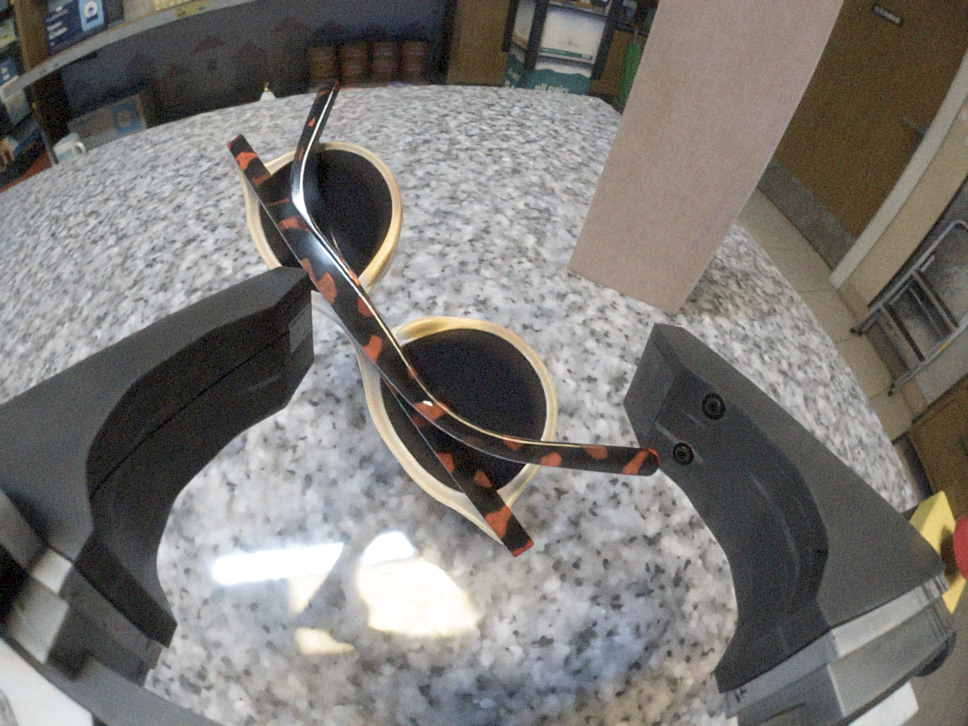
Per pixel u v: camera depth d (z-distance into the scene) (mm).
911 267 1204
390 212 111
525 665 128
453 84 869
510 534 89
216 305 68
